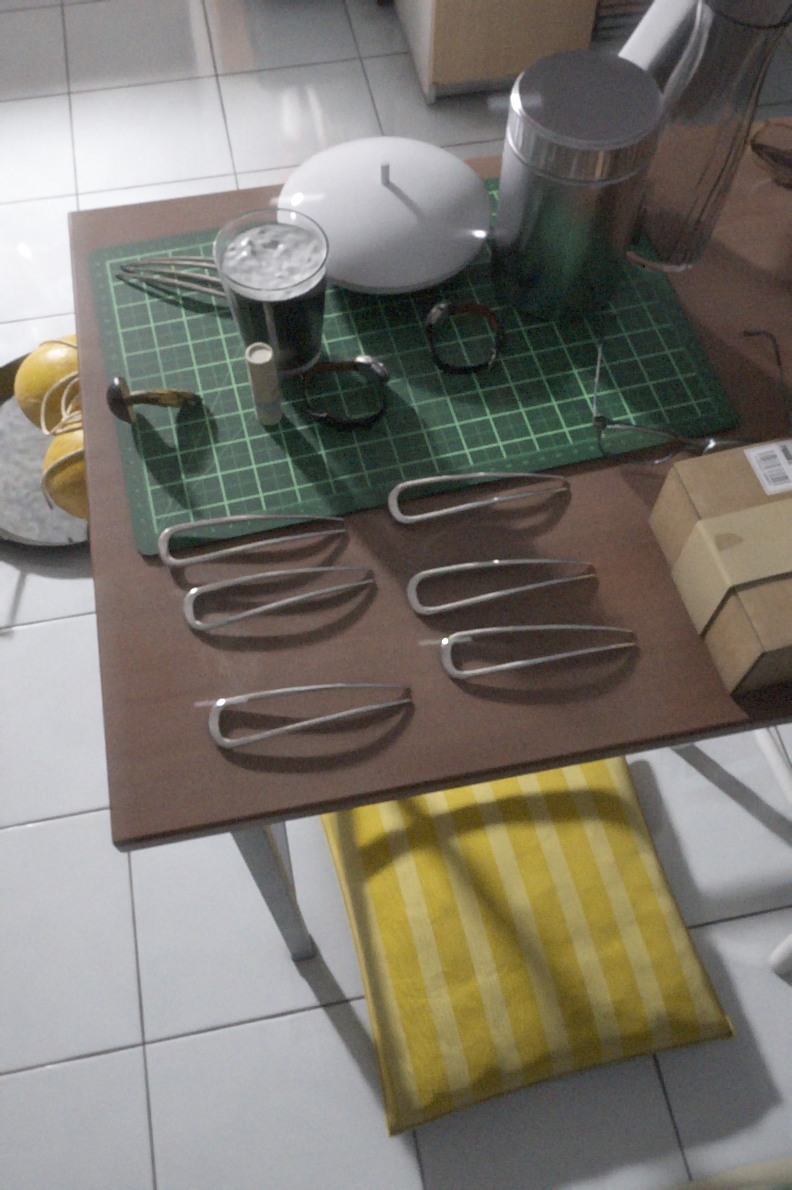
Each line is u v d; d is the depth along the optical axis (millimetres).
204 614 681
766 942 1289
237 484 726
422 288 780
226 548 705
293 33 2162
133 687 655
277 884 907
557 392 768
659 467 740
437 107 2051
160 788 624
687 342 792
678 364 782
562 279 760
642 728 644
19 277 1822
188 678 659
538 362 782
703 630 668
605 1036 1169
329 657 666
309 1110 1195
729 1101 1203
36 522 1576
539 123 669
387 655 667
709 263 837
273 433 748
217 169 1960
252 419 754
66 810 1363
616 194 697
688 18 732
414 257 771
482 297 813
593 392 768
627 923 1214
